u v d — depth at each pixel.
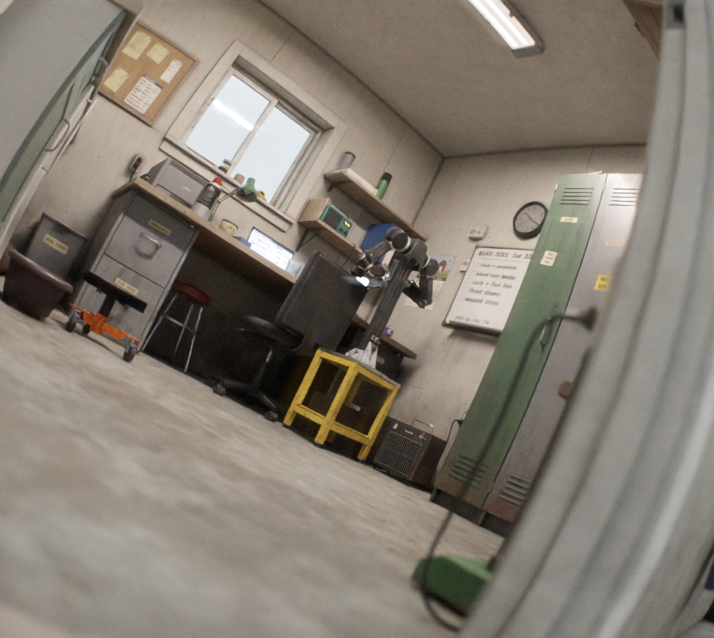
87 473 0.543
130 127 2.836
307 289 2.759
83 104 1.635
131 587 0.345
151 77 2.833
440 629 0.583
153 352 3.165
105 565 0.354
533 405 2.191
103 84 2.653
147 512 0.540
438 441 2.802
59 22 0.955
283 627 0.417
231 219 3.345
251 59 3.203
